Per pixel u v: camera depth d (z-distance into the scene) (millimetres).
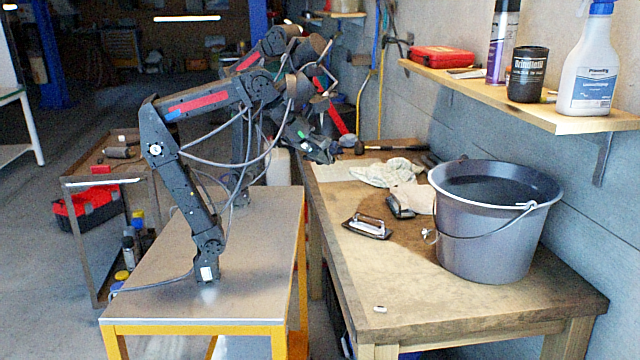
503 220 991
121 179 1844
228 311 970
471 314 979
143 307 987
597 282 1057
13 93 3889
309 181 1697
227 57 5747
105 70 8213
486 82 1237
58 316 2285
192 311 972
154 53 9833
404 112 2343
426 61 1553
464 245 1061
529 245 1042
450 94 1764
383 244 1261
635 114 916
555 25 1136
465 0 1597
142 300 1011
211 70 10014
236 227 1325
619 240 982
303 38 1099
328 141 992
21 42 7271
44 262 2760
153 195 1958
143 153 897
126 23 9609
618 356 1009
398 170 1683
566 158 1133
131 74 9661
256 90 915
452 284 1082
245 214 1404
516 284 1078
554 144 1175
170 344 2087
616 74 873
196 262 1025
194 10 5566
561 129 863
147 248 2511
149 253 1197
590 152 1050
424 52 1573
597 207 1040
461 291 1056
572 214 1125
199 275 1052
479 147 1572
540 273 1118
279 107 946
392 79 2506
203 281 1056
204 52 10023
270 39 1133
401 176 1673
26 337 2146
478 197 1253
